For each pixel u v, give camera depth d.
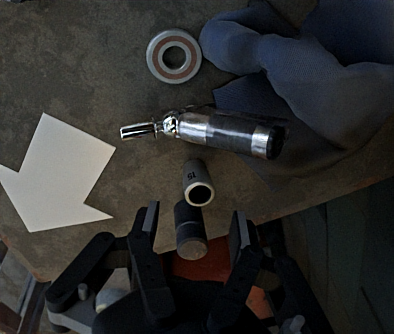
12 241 0.361
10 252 1.824
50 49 0.231
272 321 0.471
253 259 0.155
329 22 0.171
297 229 1.071
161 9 0.202
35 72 0.244
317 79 0.145
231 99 0.217
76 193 0.305
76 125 0.266
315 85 0.149
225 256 0.449
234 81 0.216
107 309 0.137
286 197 0.271
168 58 0.222
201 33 0.200
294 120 0.211
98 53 0.228
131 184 0.291
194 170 0.249
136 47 0.221
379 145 0.223
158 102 0.243
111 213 0.314
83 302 0.149
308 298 0.128
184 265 0.478
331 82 0.145
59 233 0.341
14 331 0.541
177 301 0.138
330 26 0.173
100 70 0.236
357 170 0.241
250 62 0.168
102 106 0.252
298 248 1.146
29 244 0.359
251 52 0.163
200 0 0.194
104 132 0.265
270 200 0.276
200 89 0.231
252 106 0.218
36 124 0.271
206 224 0.304
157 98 0.241
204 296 0.139
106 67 0.233
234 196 0.280
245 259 0.156
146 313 0.130
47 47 0.231
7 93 0.258
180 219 0.272
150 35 0.214
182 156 0.266
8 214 0.337
